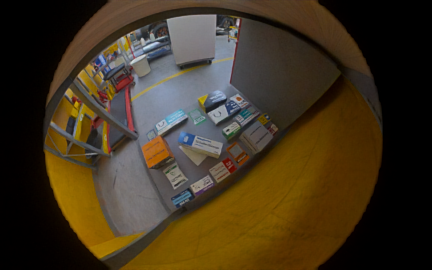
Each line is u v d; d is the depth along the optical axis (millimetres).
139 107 999
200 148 495
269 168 402
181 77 1220
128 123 787
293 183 170
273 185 241
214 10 221
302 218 70
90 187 401
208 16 629
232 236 136
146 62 1181
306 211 75
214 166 536
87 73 559
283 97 494
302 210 84
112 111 856
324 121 234
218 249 109
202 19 657
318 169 125
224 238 141
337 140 111
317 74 231
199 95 1062
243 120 663
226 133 598
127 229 425
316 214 54
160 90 1112
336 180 61
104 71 1462
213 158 594
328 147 134
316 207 64
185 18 588
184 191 469
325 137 172
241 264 51
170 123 643
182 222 387
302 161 212
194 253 113
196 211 487
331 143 130
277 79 457
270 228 100
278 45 304
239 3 101
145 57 1110
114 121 400
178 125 674
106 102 1095
